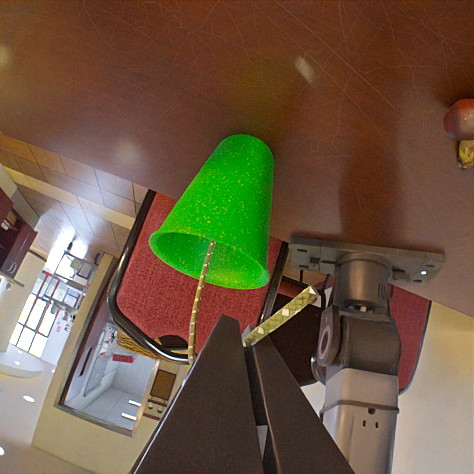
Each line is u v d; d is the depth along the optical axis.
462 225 0.221
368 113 0.164
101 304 3.382
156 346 0.611
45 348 7.488
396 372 0.220
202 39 0.150
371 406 0.196
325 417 0.221
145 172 0.298
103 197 2.109
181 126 0.223
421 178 0.194
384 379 0.213
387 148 0.182
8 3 0.131
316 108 0.174
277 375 0.056
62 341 7.747
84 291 3.722
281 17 0.126
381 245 0.294
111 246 3.234
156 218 0.655
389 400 0.200
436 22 0.098
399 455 0.912
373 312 0.296
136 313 0.604
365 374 0.217
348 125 0.177
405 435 0.947
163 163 0.275
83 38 0.160
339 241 0.312
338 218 0.275
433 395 0.923
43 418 2.572
